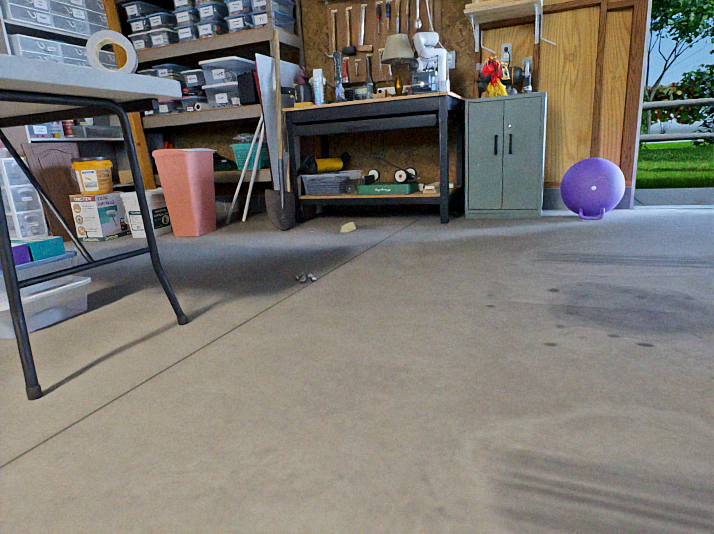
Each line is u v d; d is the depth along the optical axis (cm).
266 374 113.9
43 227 336.6
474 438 84.4
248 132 430.0
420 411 94.0
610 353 113.9
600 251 214.2
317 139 405.3
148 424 95.3
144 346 136.0
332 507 70.1
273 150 344.6
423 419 91.2
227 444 87.1
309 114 333.0
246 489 75.0
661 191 413.7
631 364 107.9
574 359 112.0
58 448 89.1
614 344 118.6
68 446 89.5
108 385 113.3
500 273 188.5
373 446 83.9
